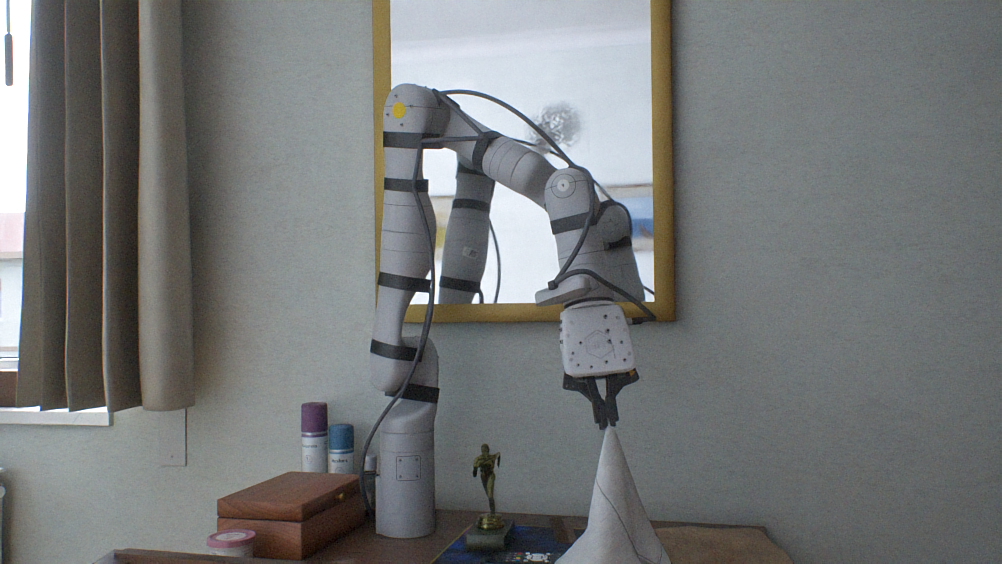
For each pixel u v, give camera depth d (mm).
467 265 1578
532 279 1547
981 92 1397
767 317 1470
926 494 1407
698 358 1497
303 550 1295
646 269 1498
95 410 1793
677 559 1269
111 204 1568
